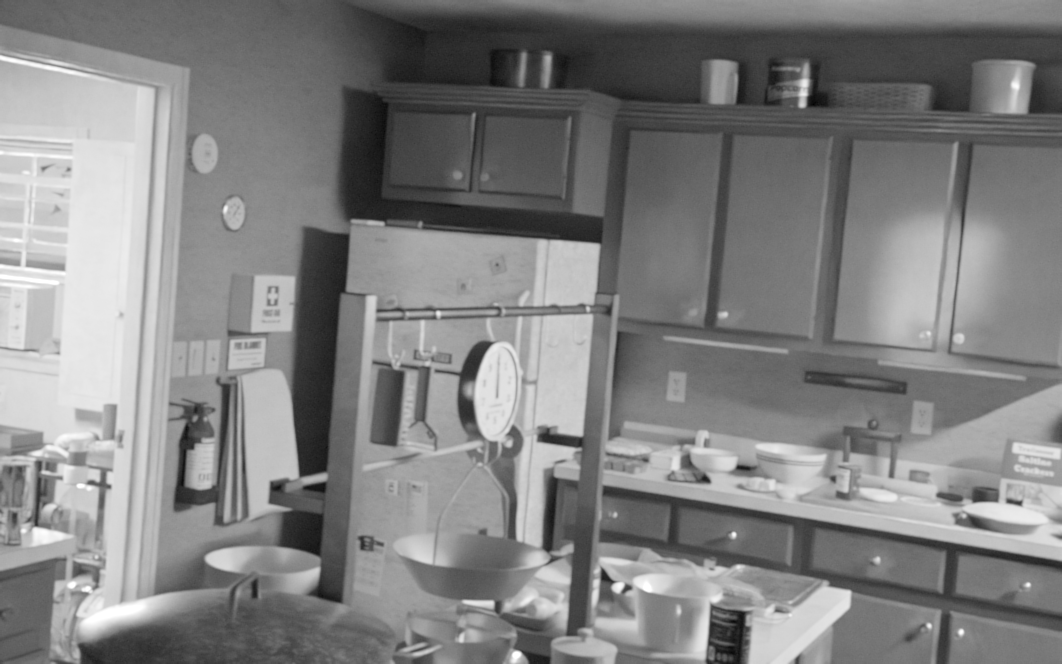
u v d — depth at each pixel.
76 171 6.389
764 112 4.824
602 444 2.654
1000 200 4.535
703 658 2.705
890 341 4.687
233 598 1.628
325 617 1.687
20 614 3.169
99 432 6.519
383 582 4.959
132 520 4.493
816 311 4.808
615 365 5.446
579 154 4.863
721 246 4.942
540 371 4.774
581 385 5.114
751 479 4.677
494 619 2.695
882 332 4.698
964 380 4.907
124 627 1.613
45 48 3.899
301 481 1.928
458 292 4.803
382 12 5.373
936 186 4.615
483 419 2.195
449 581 2.156
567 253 4.876
